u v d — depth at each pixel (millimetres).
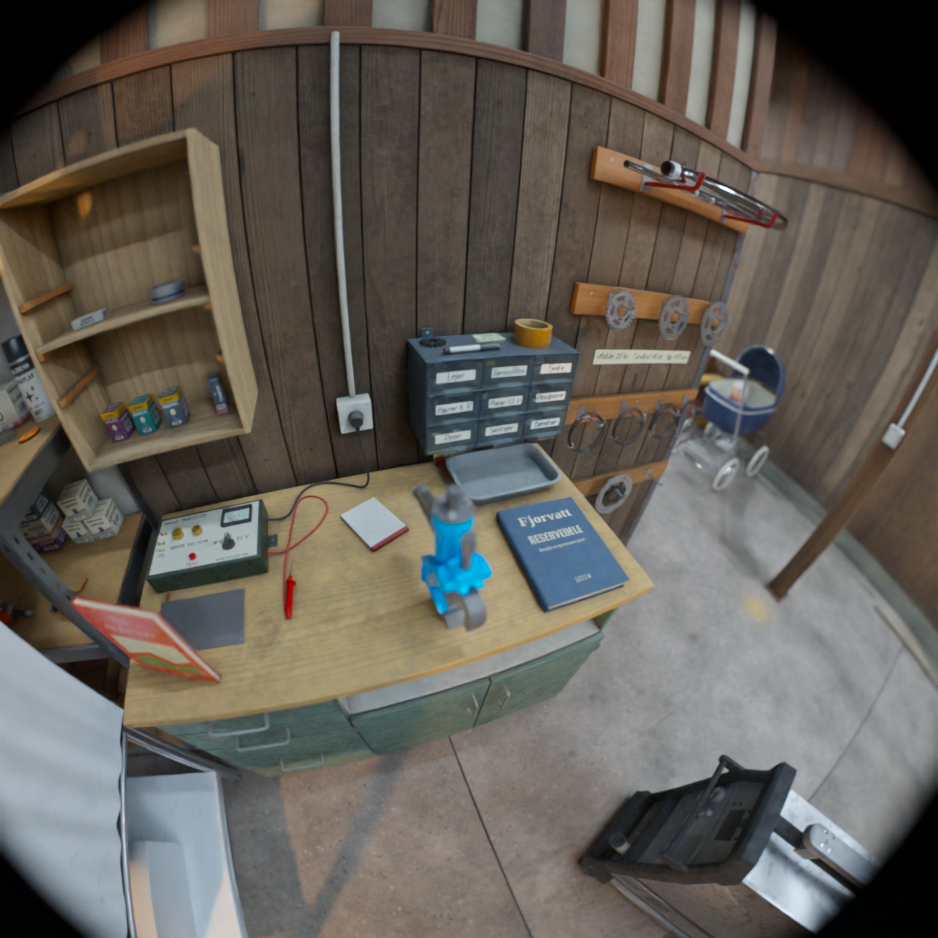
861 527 1821
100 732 493
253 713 571
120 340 606
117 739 536
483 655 684
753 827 393
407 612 744
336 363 859
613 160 671
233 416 713
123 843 400
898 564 1519
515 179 684
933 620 1210
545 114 584
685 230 871
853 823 702
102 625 456
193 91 361
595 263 884
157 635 460
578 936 681
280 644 666
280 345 780
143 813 735
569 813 1046
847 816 740
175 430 674
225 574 750
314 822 993
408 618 733
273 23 333
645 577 818
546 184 706
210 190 438
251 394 739
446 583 576
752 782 559
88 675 745
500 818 1046
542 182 701
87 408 579
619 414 1273
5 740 260
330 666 643
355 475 1066
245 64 362
